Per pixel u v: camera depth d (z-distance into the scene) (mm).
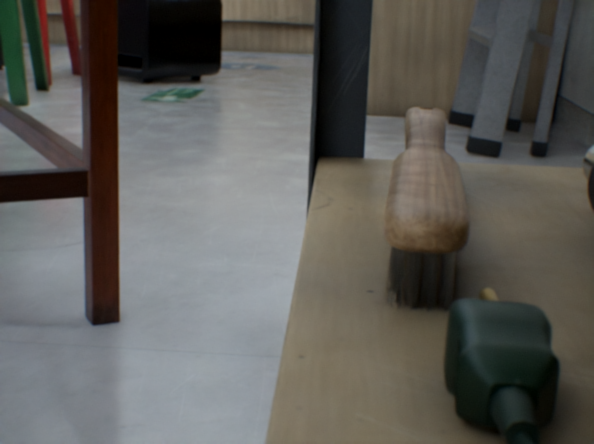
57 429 791
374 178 570
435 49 2571
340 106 630
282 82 3347
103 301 1019
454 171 416
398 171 412
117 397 854
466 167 614
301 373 289
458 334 268
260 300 1119
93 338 987
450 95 2597
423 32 2563
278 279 1198
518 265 406
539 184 570
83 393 860
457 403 257
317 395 274
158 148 2040
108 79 966
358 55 622
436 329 329
